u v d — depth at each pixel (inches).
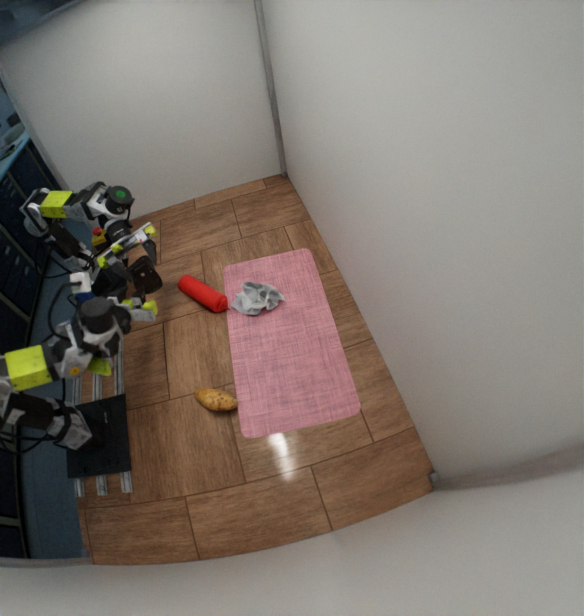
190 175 45.39
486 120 8.93
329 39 17.61
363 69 15.46
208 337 33.26
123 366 31.97
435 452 21.90
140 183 43.53
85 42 25.36
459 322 15.02
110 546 20.53
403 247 19.02
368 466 23.96
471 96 9.08
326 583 8.27
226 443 26.41
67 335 20.48
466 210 11.98
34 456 53.22
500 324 11.75
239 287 36.75
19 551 34.54
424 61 10.52
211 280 37.95
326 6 15.70
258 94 38.49
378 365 29.35
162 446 26.55
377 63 13.87
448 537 8.48
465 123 10.03
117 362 31.68
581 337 7.48
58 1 118.92
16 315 67.72
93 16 23.20
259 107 40.07
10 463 47.10
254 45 32.86
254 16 29.75
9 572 8.86
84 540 20.63
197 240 42.58
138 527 21.86
